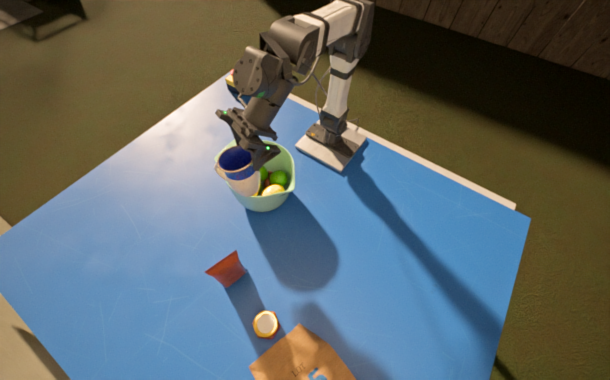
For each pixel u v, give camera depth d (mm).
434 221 828
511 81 2448
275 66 429
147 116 2030
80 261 737
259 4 3093
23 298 684
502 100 2305
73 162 1788
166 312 675
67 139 1891
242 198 712
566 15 2353
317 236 793
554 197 1795
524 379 1213
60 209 819
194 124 1020
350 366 625
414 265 754
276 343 631
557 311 1369
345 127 868
